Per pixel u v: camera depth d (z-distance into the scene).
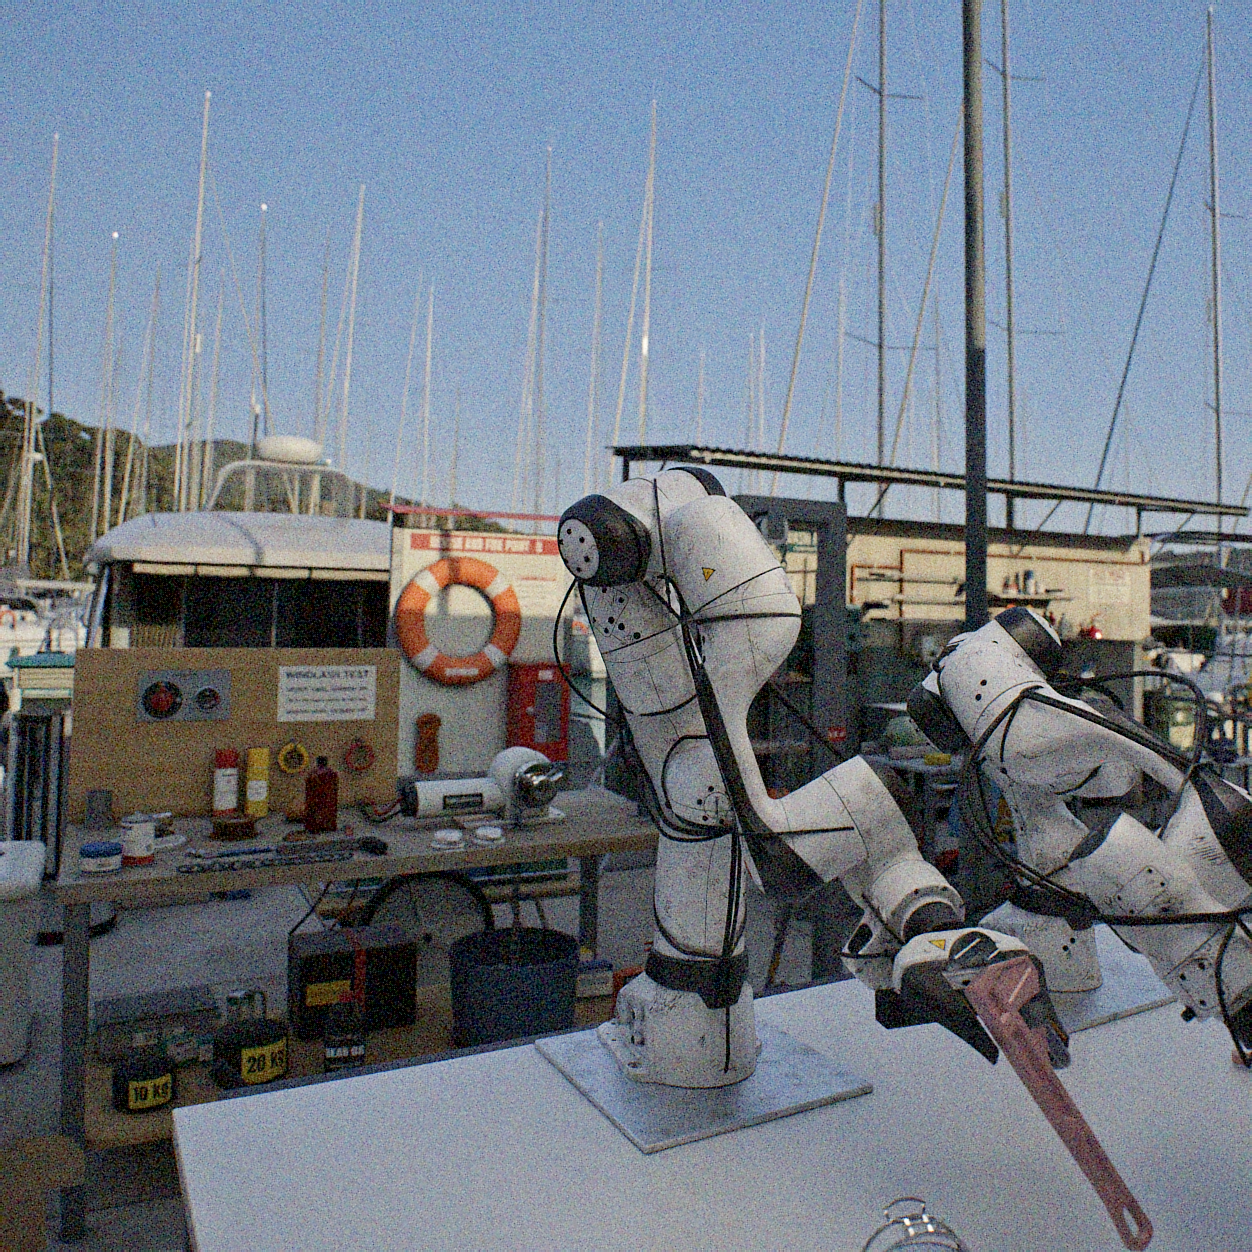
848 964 1.021
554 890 4.021
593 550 1.125
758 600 1.080
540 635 6.303
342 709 3.293
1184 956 0.878
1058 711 1.132
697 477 1.226
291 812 3.002
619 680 1.239
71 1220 2.247
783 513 3.518
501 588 6.092
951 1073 1.247
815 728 1.210
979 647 1.244
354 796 3.298
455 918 3.810
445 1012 3.157
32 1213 1.950
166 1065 2.498
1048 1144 1.074
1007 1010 0.859
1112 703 8.013
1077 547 8.774
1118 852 0.926
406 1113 1.116
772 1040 1.319
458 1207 0.938
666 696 1.220
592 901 3.636
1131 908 0.908
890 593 7.734
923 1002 0.911
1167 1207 0.952
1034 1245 0.894
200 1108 1.103
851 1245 0.894
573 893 4.081
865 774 1.068
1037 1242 0.898
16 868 3.164
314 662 3.258
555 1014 2.886
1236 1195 0.970
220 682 3.115
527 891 3.975
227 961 4.149
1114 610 8.971
